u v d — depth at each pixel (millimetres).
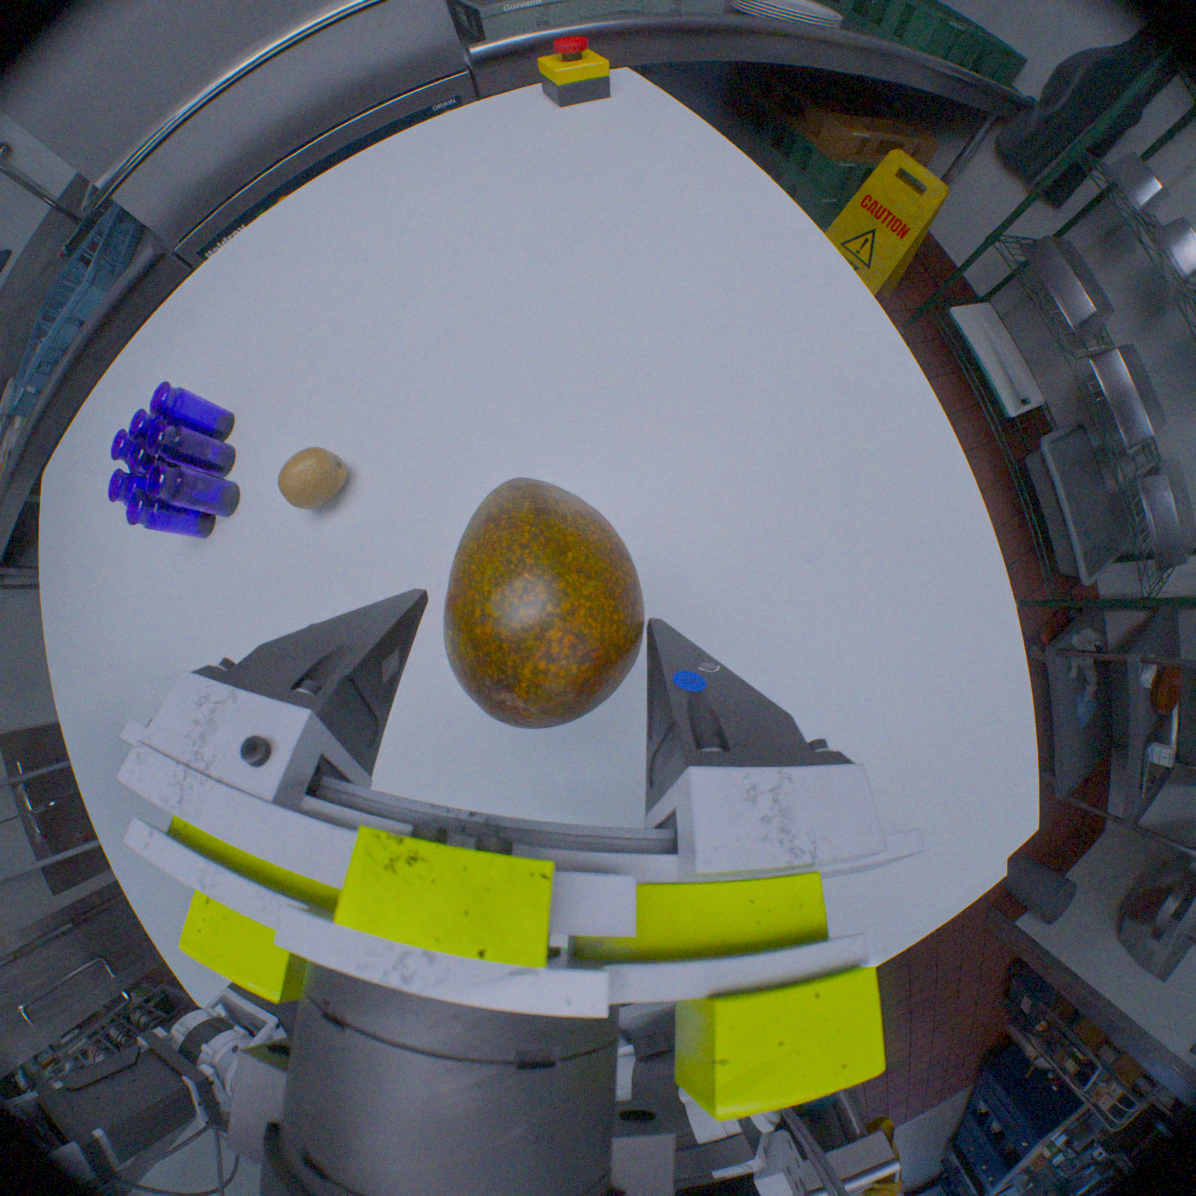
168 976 1203
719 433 253
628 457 256
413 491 262
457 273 268
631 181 265
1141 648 548
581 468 257
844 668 244
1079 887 732
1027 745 230
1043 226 525
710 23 273
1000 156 480
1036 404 866
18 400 283
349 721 83
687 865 60
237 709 61
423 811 70
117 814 275
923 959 1018
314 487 230
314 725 67
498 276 266
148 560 278
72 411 413
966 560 241
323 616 263
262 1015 172
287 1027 178
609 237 263
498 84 364
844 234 865
